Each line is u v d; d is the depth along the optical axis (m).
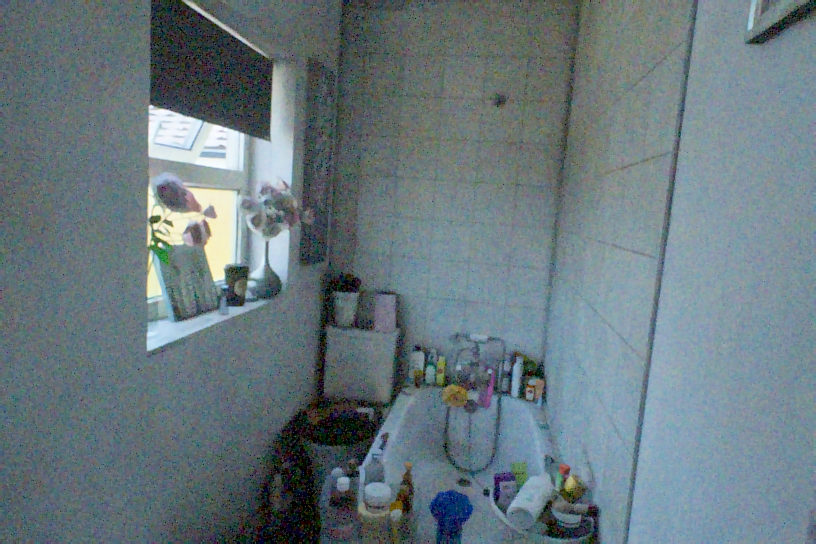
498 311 2.745
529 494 1.332
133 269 1.295
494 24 2.592
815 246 0.545
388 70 2.698
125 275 1.268
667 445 0.912
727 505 0.682
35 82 0.979
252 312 1.976
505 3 2.573
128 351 1.304
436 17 2.631
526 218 2.670
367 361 2.700
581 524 1.398
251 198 1.850
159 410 1.453
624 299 1.252
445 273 2.767
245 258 2.298
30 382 1.027
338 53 2.702
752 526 0.618
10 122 0.937
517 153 2.642
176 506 1.580
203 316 1.793
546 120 2.603
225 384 1.817
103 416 1.237
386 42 2.684
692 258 0.875
